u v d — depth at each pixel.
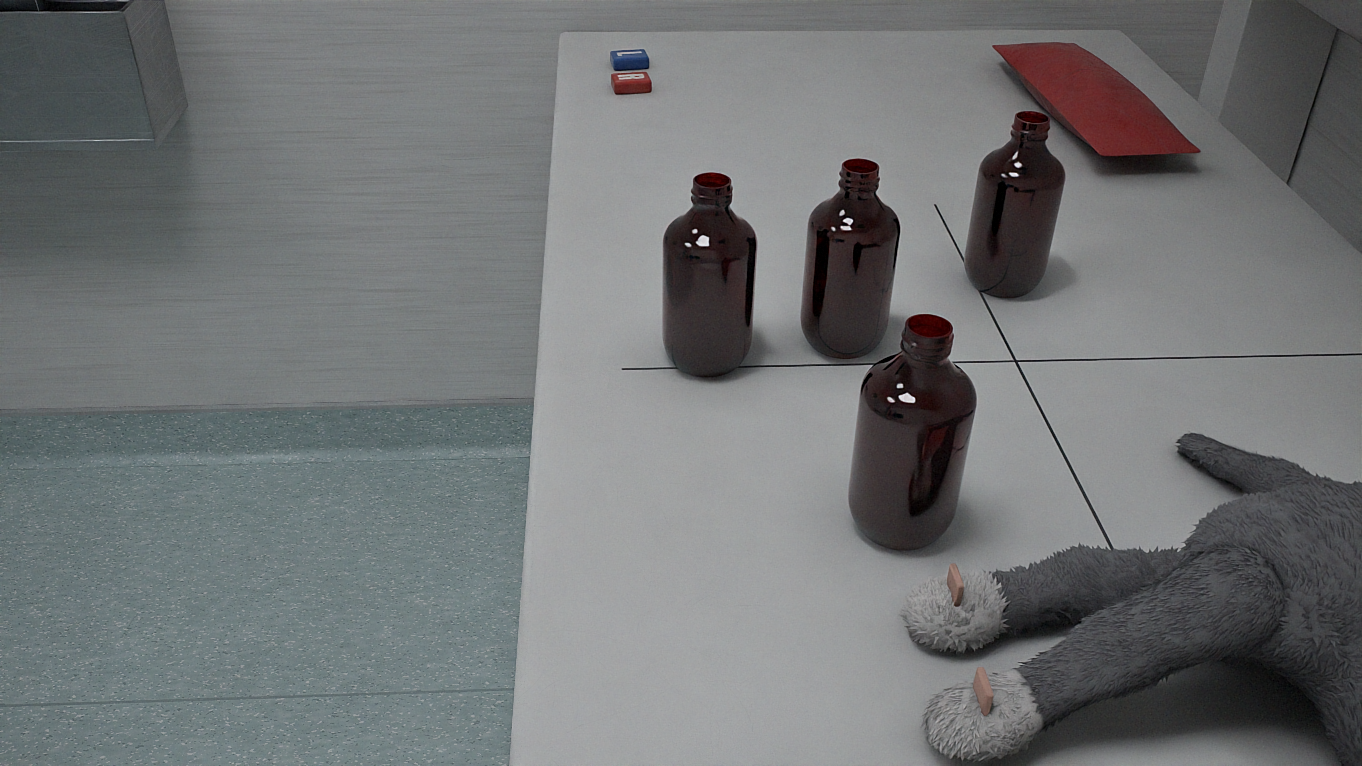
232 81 1.676
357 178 1.770
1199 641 0.552
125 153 1.727
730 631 0.643
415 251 1.844
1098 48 1.408
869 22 1.681
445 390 1.993
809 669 0.622
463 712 1.606
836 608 0.658
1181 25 1.708
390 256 1.846
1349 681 0.543
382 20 1.640
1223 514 0.599
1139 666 0.556
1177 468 0.763
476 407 2.013
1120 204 1.072
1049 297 0.936
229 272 1.846
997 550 0.698
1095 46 1.414
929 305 0.923
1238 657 0.610
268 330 1.908
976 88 1.297
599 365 0.850
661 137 1.178
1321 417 0.811
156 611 1.749
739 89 1.285
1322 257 0.996
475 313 1.912
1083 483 0.750
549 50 1.677
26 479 1.988
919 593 0.631
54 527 1.893
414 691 1.634
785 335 0.885
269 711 1.603
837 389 0.830
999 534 0.710
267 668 1.664
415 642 1.707
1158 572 0.622
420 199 1.795
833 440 0.782
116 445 2.015
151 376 1.945
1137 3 1.687
